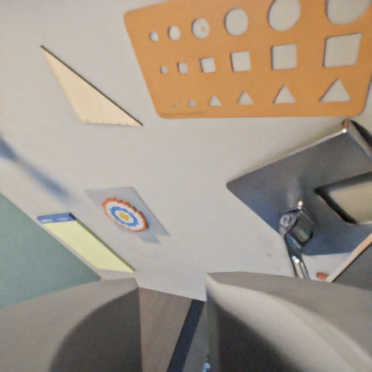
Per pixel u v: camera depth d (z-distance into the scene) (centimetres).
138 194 36.9
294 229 24.9
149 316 188.8
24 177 47.3
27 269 162.4
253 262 38.7
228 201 30.7
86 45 22.6
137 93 24.3
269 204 27.6
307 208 25.5
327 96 18.3
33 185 48.3
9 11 23.0
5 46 26.1
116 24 20.2
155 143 28.3
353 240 26.2
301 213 25.7
